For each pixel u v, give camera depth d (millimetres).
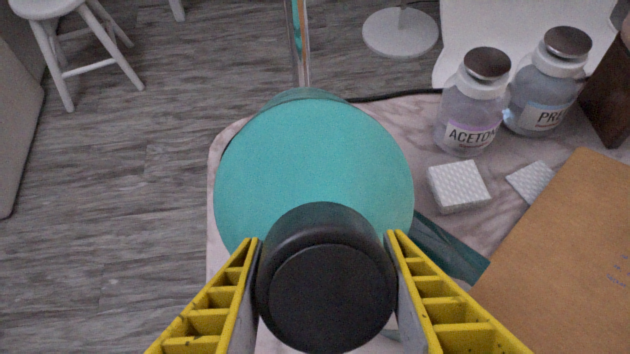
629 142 496
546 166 483
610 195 434
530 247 430
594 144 498
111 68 1755
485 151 502
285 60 1716
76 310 1225
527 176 478
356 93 1599
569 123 516
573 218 435
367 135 160
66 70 1765
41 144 1562
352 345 110
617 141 479
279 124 160
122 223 1367
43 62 1746
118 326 1193
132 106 1635
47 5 1363
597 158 455
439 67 965
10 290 1270
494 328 85
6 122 1428
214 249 457
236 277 114
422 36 1712
